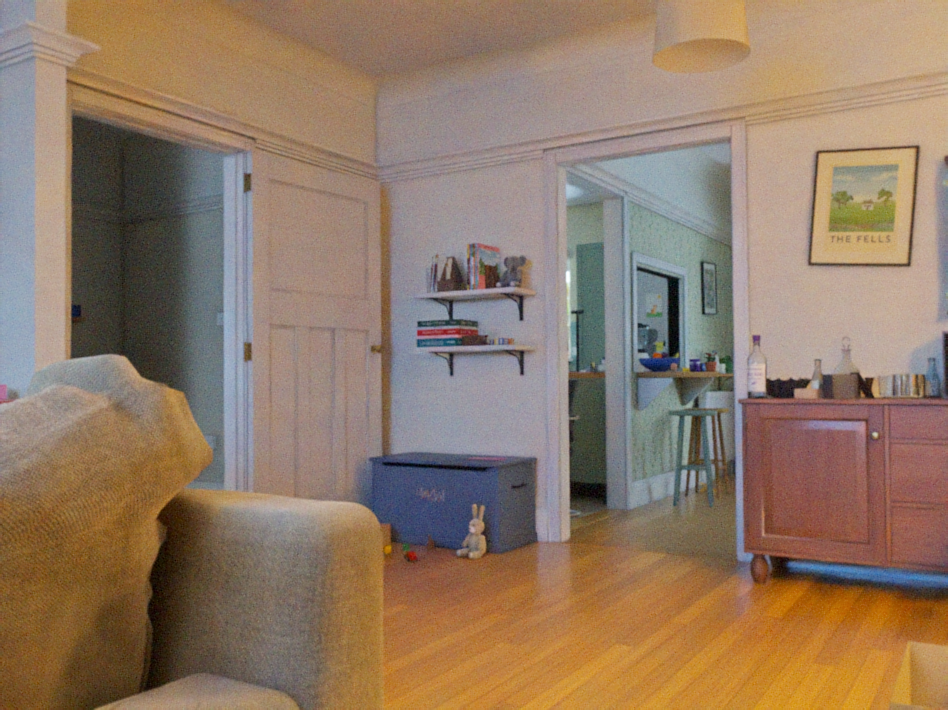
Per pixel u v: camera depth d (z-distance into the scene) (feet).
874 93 12.561
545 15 14.076
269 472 14.466
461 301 16.357
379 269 16.714
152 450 2.627
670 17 9.986
